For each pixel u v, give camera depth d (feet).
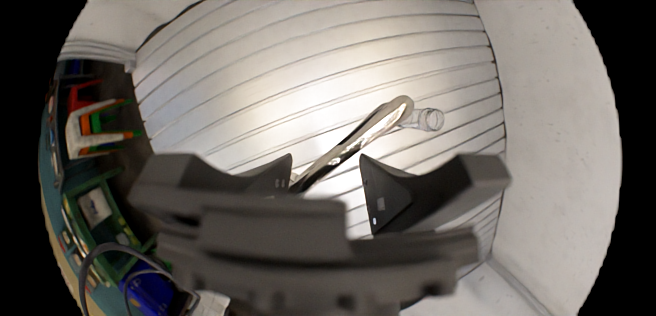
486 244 1.966
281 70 1.080
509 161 1.496
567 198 0.705
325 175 0.461
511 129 1.362
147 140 3.304
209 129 1.115
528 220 1.292
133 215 3.739
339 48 1.102
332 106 1.186
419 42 1.119
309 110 1.212
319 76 1.121
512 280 1.430
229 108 1.099
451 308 1.728
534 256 1.125
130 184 3.486
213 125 1.147
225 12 0.894
